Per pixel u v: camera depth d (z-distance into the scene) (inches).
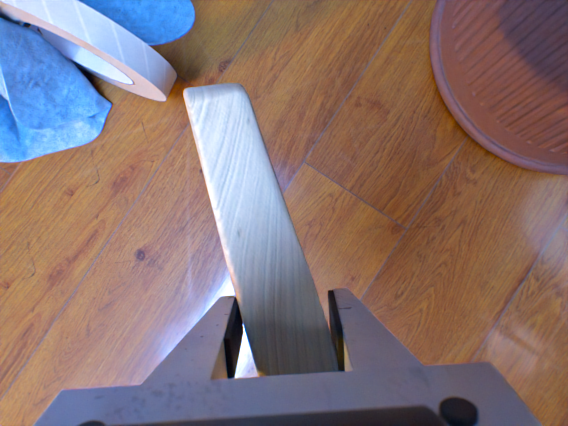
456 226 14.60
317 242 14.69
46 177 15.06
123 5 15.18
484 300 14.44
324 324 5.91
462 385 3.32
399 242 14.62
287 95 14.99
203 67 15.12
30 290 14.86
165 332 14.66
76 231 14.93
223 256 14.75
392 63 14.95
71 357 14.70
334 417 2.16
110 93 15.16
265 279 6.08
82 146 15.08
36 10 10.16
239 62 15.10
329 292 6.72
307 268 6.17
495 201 14.61
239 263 6.14
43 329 14.77
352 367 4.77
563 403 14.20
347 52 15.02
